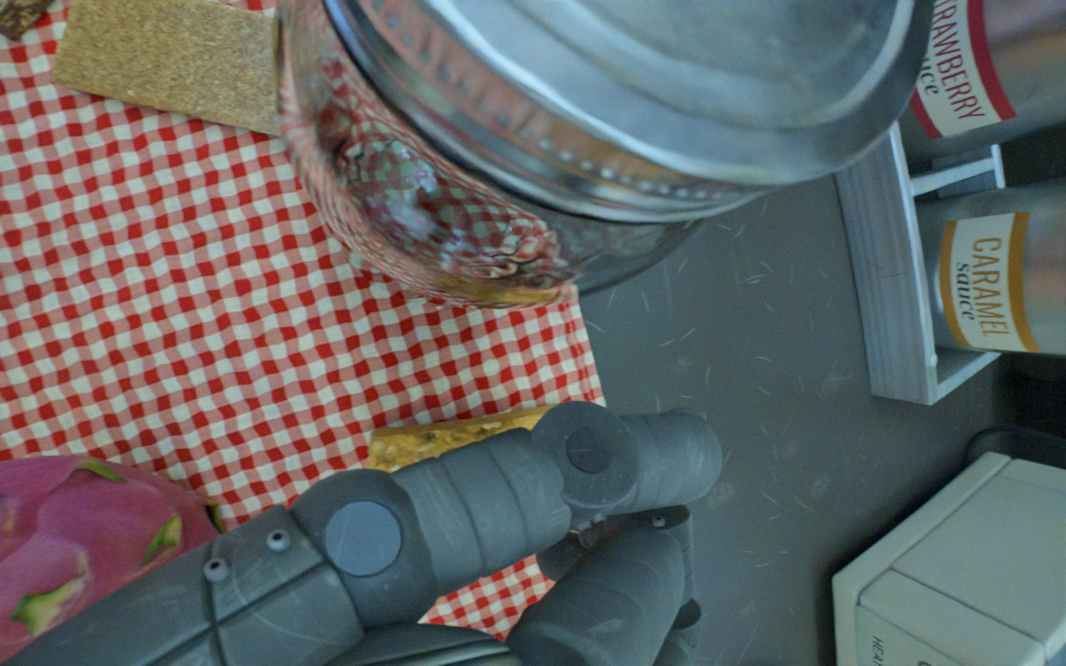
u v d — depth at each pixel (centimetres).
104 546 11.2
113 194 16.4
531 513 7.9
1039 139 30.7
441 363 21.1
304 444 19.5
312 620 5.6
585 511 8.3
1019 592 22.3
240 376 18.5
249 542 6.1
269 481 19.1
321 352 19.5
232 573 5.6
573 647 6.5
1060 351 21.0
